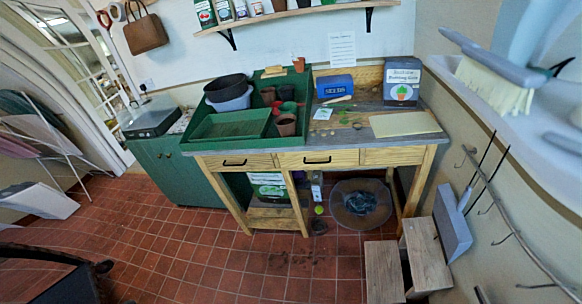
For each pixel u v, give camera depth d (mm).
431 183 939
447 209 613
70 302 931
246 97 1053
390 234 1277
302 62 1068
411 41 1022
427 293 753
